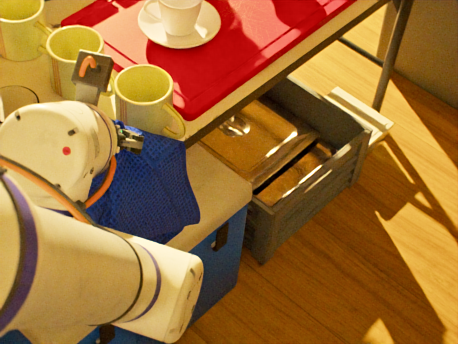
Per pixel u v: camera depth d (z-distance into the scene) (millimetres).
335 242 2101
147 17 1436
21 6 1404
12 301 414
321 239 2104
